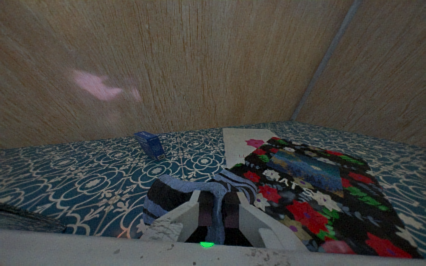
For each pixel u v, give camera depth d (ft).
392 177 0.729
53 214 0.502
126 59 1.012
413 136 1.204
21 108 0.987
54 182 0.687
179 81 1.263
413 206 0.538
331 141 1.303
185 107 1.477
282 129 1.768
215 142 1.276
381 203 0.547
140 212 0.511
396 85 1.232
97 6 0.796
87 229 0.446
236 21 1.100
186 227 0.165
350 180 0.697
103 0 0.789
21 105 0.976
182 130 1.687
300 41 1.433
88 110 1.155
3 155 0.999
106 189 0.636
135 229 0.446
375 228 0.446
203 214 0.192
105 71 1.016
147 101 1.283
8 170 0.798
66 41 0.845
